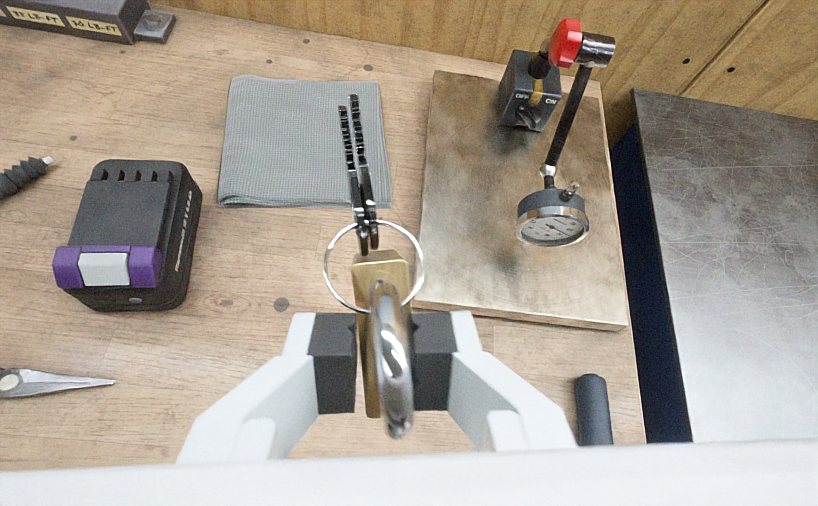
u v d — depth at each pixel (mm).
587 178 476
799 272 497
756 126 589
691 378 426
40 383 337
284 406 88
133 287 338
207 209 427
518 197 453
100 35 486
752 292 477
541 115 465
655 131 557
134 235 345
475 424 95
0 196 393
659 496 59
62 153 430
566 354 418
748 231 511
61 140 435
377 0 505
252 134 456
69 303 374
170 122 462
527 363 409
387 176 468
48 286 377
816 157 580
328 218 441
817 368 450
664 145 550
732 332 453
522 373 404
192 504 56
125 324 373
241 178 428
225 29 526
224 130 467
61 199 410
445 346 97
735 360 440
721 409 417
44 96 453
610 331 434
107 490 57
